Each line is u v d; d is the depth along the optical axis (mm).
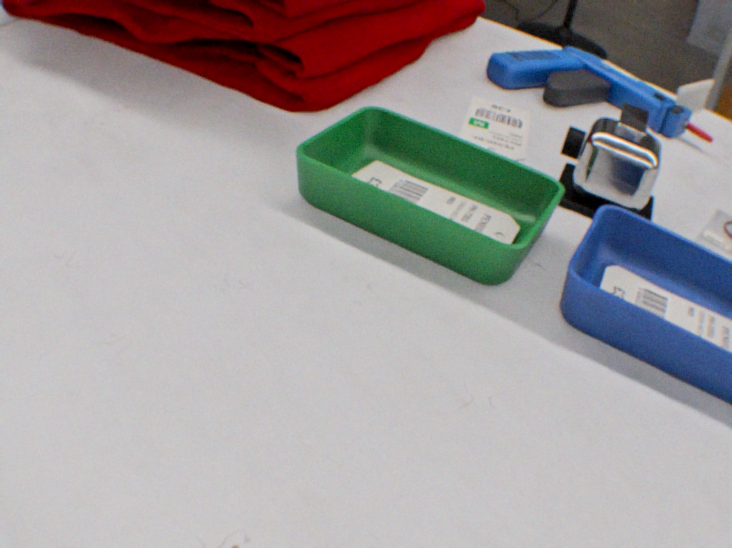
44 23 535
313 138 370
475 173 402
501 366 304
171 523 219
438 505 243
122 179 367
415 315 321
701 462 276
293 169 401
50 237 319
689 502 258
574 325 327
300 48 447
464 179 406
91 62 480
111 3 486
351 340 302
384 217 348
